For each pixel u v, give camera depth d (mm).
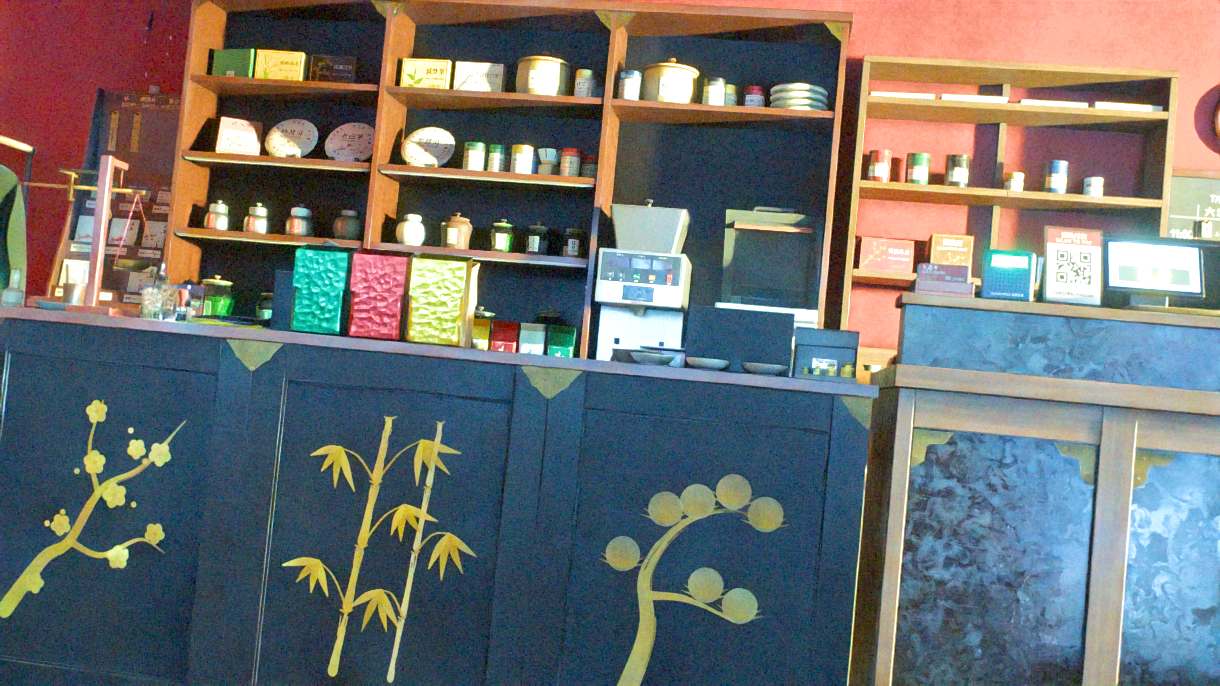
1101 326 2144
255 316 4434
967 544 2174
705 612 2283
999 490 2171
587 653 2311
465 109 4314
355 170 4160
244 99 4486
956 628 2169
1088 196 3830
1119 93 4045
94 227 2519
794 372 2511
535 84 4102
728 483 2289
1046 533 2155
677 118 4143
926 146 4127
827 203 3906
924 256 4108
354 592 2384
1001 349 2166
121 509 2464
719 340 2422
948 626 2171
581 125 4296
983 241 4083
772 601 2266
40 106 4616
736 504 2285
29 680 2466
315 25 4462
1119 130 4010
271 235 4179
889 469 2233
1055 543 2152
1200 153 3998
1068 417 2149
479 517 2356
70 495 2482
